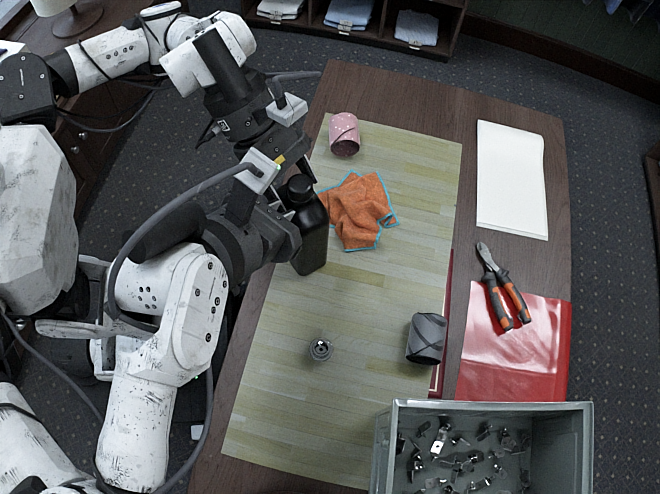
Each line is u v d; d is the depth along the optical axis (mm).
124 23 663
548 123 1050
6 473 317
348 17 2239
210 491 659
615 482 1411
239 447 696
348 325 800
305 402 737
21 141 508
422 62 2317
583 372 1616
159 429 362
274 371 757
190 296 376
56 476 334
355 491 675
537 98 2267
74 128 1528
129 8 1731
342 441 711
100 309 889
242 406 727
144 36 672
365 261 856
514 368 776
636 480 1412
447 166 964
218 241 452
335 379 757
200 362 386
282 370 759
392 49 2336
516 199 937
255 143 594
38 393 1456
